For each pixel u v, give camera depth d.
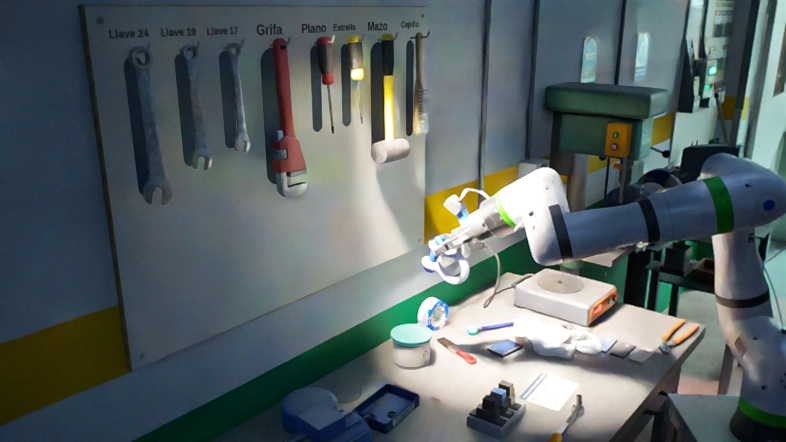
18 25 1.058
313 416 1.320
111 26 1.152
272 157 1.488
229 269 1.456
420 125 1.815
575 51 2.597
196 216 1.363
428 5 1.842
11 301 1.132
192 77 1.253
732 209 1.386
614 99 2.287
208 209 1.382
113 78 1.172
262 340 1.602
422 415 1.630
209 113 1.339
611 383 1.770
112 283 1.270
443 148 2.032
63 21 1.109
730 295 1.652
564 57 2.535
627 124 2.291
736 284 1.635
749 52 4.171
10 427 1.172
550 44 2.429
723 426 1.632
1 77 1.053
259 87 1.423
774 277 4.842
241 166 1.426
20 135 1.092
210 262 1.412
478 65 2.092
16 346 1.153
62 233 1.177
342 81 1.612
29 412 1.193
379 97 1.728
